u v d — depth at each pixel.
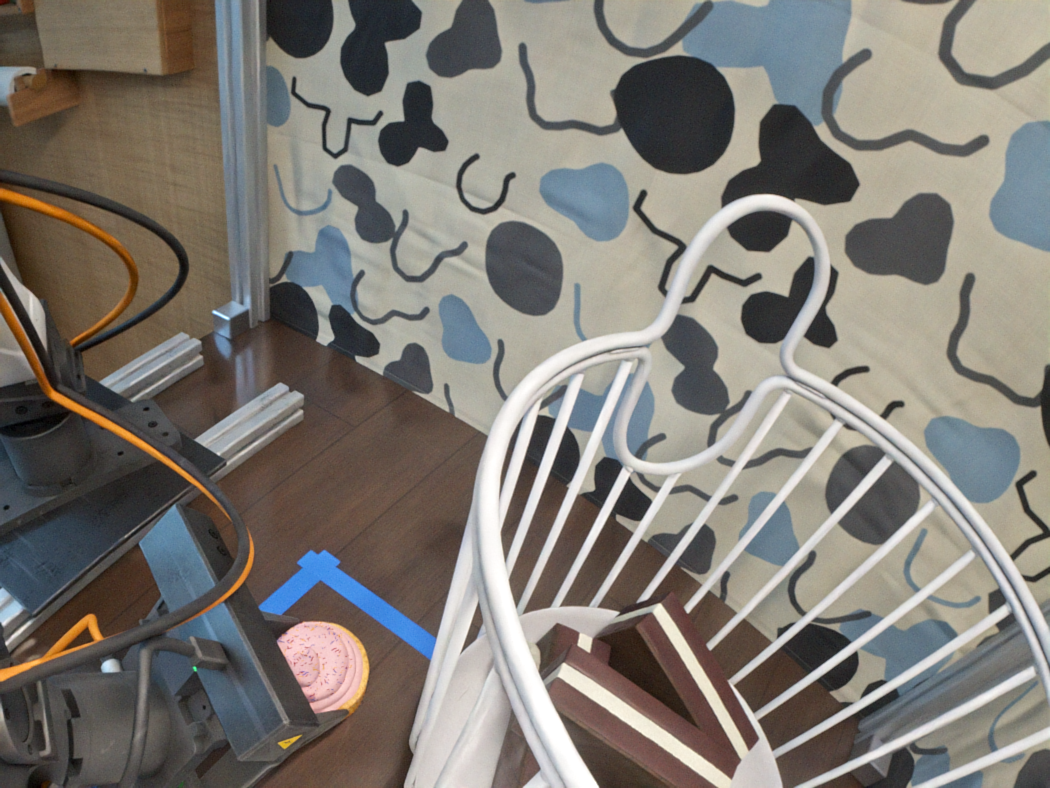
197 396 0.559
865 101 0.160
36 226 0.919
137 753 0.228
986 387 0.218
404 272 0.466
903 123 0.155
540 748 0.156
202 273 0.785
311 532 0.497
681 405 0.394
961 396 0.235
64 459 0.428
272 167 0.449
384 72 0.320
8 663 0.197
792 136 0.203
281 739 0.259
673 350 0.366
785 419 0.341
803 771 0.433
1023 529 0.248
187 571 0.276
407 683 0.448
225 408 0.552
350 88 0.345
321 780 0.420
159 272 0.837
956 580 0.310
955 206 0.166
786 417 0.339
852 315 0.257
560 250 0.364
